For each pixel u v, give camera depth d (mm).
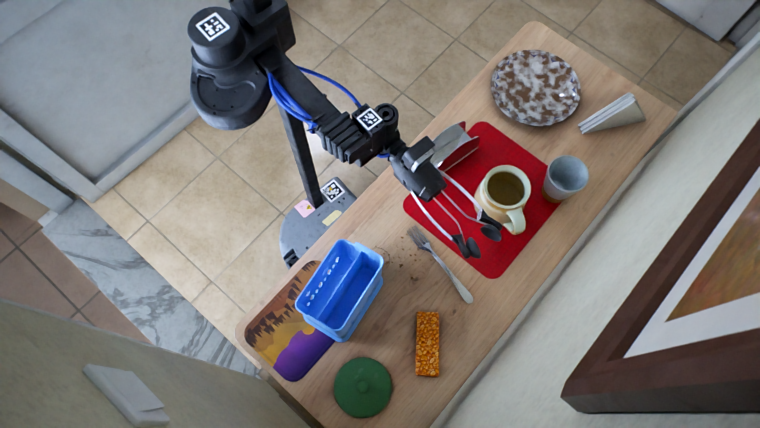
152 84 1778
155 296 1809
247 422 936
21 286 1826
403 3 2237
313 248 1089
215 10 874
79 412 441
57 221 1900
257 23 896
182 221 1906
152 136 1930
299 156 1397
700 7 2111
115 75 1638
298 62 2136
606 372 305
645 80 2109
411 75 2116
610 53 2150
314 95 894
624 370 274
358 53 2151
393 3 2235
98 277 1831
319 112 883
